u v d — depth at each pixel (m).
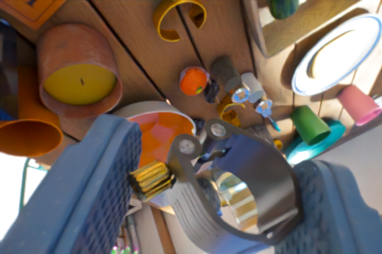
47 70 0.268
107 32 0.334
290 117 0.728
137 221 2.233
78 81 0.314
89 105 0.346
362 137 1.944
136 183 0.075
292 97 0.656
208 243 0.078
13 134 0.324
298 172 0.085
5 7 0.260
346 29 0.499
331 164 0.075
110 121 0.072
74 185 0.056
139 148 0.093
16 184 1.347
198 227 0.076
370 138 1.923
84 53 0.278
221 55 0.444
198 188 0.070
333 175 0.071
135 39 0.357
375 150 1.879
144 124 0.504
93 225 0.058
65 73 0.298
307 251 0.070
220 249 0.078
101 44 0.309
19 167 1.422
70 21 0.306
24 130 0.337
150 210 2.238
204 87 0.435
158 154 0.543
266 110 0.471
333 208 0.063
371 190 1.783
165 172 0.078
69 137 0.464
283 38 0.426
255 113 0.648
